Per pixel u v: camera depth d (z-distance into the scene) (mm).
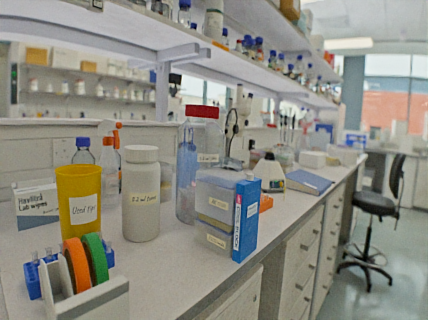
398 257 2504
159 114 1209
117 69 3821
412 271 2210
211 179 587
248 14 1485
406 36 3752
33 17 688
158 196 595
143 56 1093
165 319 356
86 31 908
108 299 291
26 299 337
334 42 4841
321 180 1249
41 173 770
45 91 2901
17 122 670
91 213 495
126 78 3853
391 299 1828
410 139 4270
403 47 4283
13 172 695
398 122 4884
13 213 588
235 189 526
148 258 509
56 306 249
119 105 4186
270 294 883
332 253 1737
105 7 651
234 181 546
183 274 469
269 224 736
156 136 1163
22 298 336
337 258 2494
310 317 1377
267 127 2090
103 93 3790
